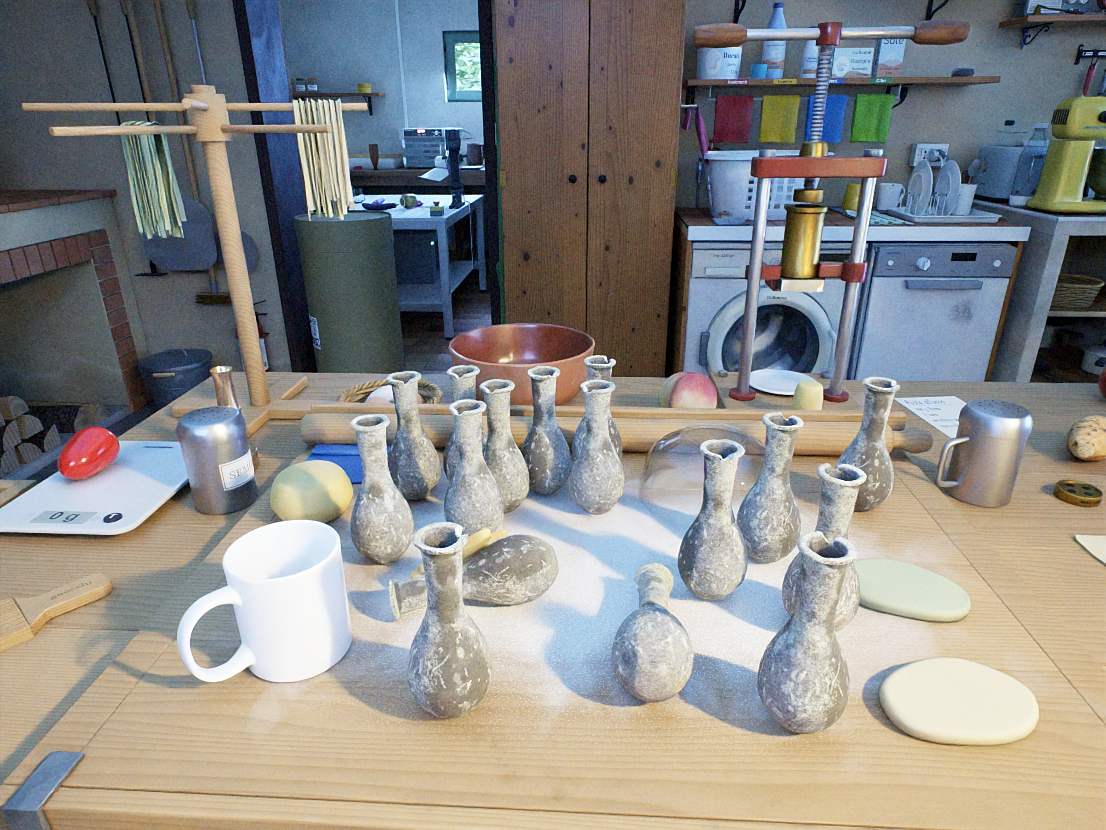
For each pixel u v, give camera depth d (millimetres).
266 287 3154
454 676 458
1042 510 789
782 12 2537
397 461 741
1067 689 512
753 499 638
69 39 2803
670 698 507
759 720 488
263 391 1041
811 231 966
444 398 1122
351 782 444
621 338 2680
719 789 438
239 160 2945
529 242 2560
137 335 3223
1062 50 2612
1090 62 2622
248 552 541
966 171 2781
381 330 3140
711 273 2426
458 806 430
